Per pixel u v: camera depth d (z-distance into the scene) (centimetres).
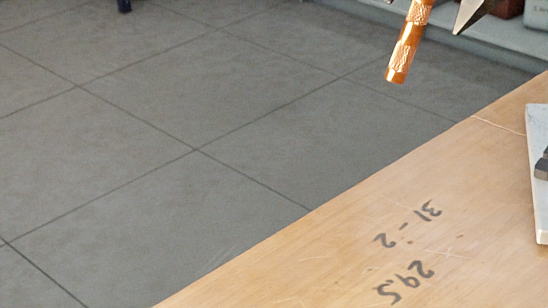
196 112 275.5
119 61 310.0
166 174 246.1
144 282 207.0
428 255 70.0
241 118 270.7
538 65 282.5
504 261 68.9
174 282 206.4
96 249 218.8
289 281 68.2
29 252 219.2
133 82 295.5
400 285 67.1
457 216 74.1
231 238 219.5
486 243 70.9
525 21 289.1
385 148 251.4
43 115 279.3
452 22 298.2
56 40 328.4
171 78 296.5
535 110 85.5
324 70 295.4
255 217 226.5
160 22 337.3
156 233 223.0
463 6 57.4
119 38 326.8
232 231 222.0
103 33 331.5
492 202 75.6
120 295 203.5
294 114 271.0
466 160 81.4
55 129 271.3
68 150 260.2
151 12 346.3
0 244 222.7
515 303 64.7
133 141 262.5
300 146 254.8
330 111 271.3
